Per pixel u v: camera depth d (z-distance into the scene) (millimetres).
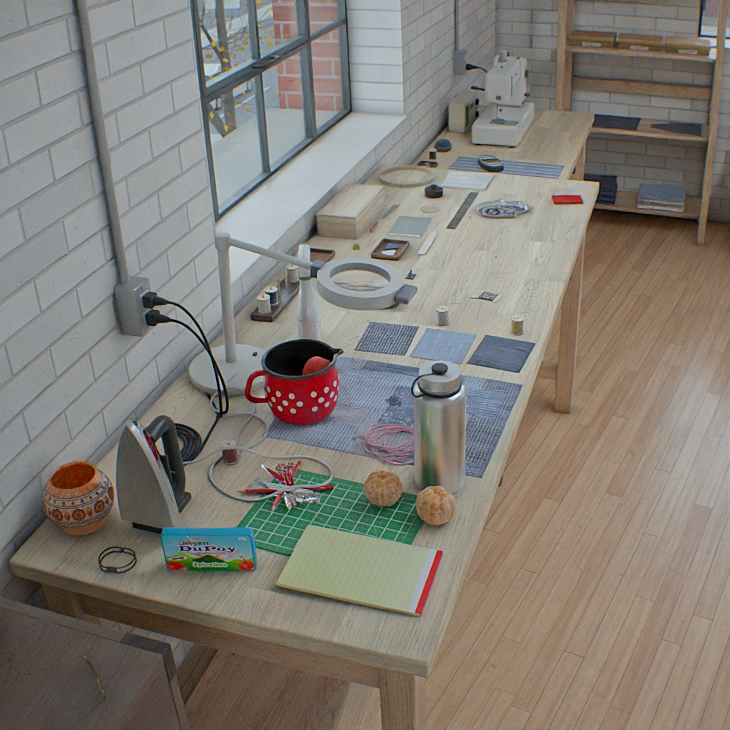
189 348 2140
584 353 3796
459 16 4068
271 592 1495
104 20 1640
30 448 1623
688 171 4870
